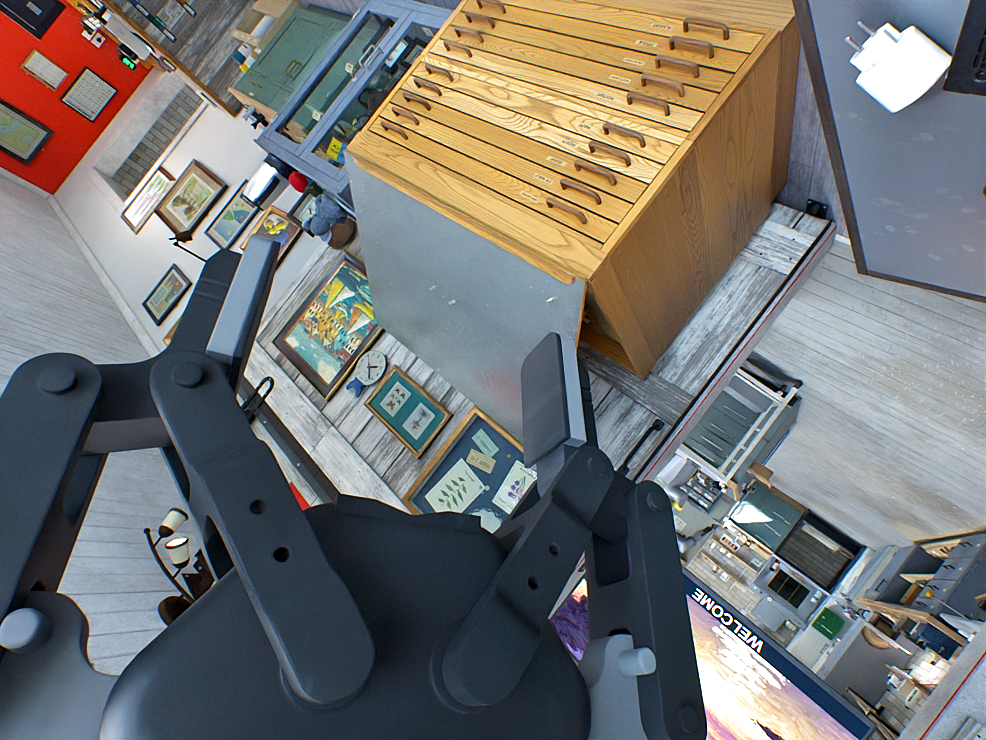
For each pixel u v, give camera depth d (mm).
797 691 1527
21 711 72
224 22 4097
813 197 2059
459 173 1713
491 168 1657
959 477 3411
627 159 1416
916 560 5078
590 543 146
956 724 1500
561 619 1860
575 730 99
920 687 4450
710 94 1408
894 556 5619
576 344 1521
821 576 8098
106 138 5509
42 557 81
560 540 112
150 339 3873
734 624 1643
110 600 1780
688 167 1434
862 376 3088
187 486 106
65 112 5330
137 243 4475
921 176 592
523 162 1607
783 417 4052
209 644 80
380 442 2642
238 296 113
